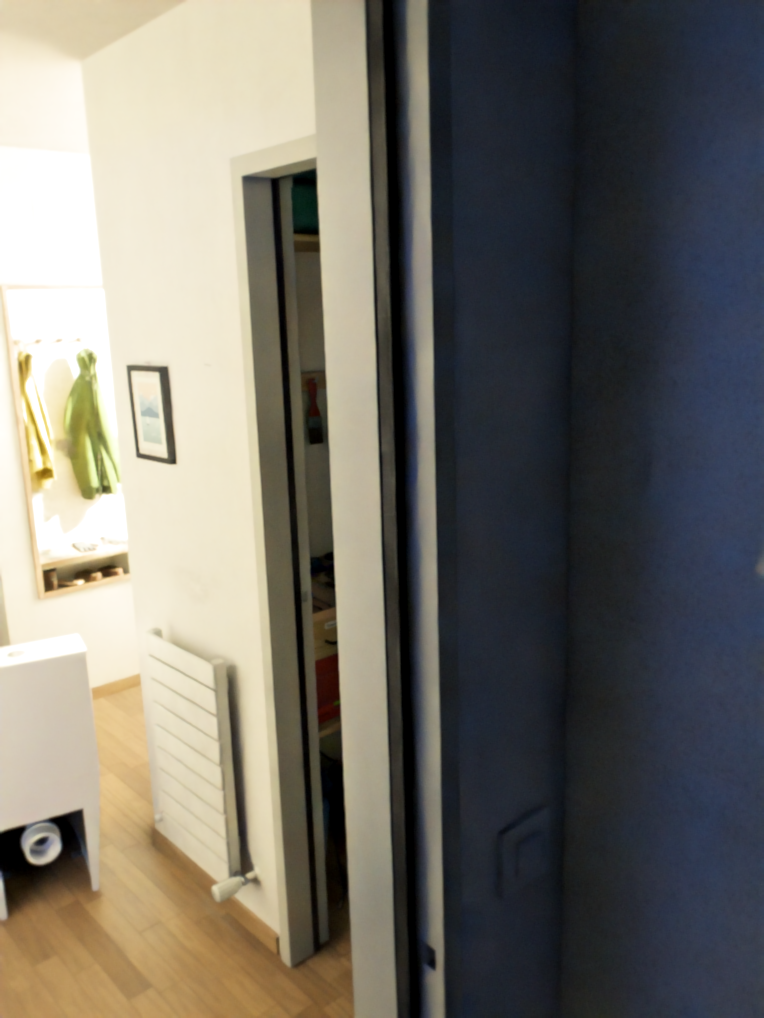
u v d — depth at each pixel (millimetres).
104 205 2457
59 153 3653
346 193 837
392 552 879
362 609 929
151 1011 2236
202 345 2190
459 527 883
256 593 2197
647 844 997
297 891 2347
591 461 965
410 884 956
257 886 2462
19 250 3602
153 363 2399
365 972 1045
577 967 1112
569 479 992
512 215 868
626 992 1058
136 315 2426
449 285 806
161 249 2261
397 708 916
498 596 941
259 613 2178
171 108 2111
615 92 869
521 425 925
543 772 1047
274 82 1801
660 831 980
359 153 814
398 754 928
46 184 3636
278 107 1805
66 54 2351
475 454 883
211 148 2013
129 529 2697
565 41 883
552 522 986
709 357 843
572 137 912
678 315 859
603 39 869
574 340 955
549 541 988
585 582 1000
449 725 897
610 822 1032
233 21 1870
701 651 903
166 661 2485
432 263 788
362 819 995
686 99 817
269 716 2227
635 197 872
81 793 2643
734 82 781
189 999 2272
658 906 1000
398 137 792
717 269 822
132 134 2273
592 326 935
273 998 2266
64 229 3712
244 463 2136
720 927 942
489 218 847
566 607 1029
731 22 775
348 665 965
